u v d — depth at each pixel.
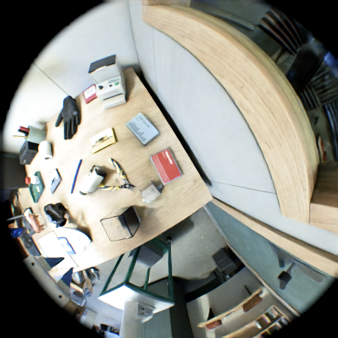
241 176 0.179
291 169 0.072
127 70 0.272
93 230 0.229
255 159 0.126
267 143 0.086
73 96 0.212
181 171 0.308
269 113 0.067
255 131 0.092
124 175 0.261
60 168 0.207
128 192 0.268
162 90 0.268
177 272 0.994
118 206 0.258
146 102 0.290
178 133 0.396
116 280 0.776
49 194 0.183
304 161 0.056
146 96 0.290
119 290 0.224
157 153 0.276
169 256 0.695
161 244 0.781
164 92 0.265
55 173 0.192
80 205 0.224
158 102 0.385
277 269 0.177
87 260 0.203
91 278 0.574
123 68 0.266
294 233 0.096
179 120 0.302
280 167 0.084
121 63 0.239
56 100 0.157
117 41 0.141
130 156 0.274
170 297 0.321
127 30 0.118
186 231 1.053
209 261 1.104
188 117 0.237
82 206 0.226
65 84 0.143
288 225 0.107
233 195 0.256
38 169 0.165
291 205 0.085
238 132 0.128
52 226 0.171
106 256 0.230
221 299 0.581
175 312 0.447
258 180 0.140
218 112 0.139
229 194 0.278
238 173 0.183
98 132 0.250
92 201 0.238
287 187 0.084
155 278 0.919
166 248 0.784
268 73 0.052
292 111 0.055
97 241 0.229
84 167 0.236
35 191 0.146
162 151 0.280
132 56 0.235
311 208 0.057
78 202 0.223
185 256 1.034
